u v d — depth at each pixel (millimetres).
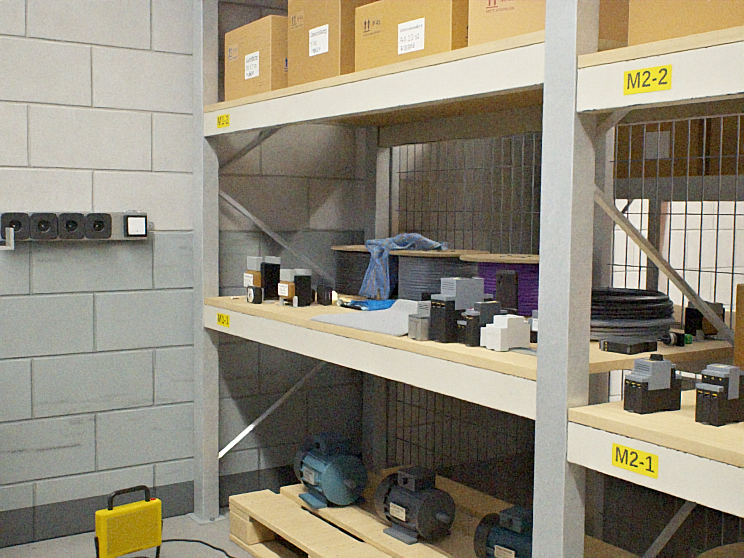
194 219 3130
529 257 2577
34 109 2859
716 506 1424
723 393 1554
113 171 3009
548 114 1697
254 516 2829
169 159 3111
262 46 2786
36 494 2941
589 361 1850
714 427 1547
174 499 3203
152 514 2712
